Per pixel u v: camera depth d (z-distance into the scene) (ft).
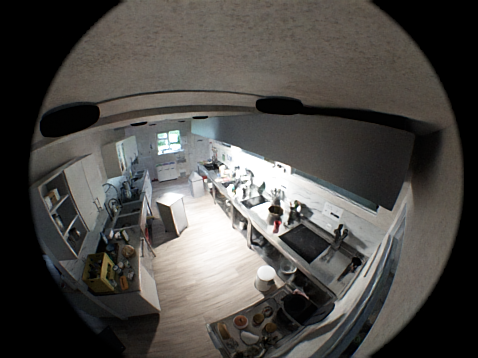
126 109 2.122
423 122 0.959
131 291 2.969
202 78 1.208
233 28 0.422
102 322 2.134
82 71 0.322
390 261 2.074
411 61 0.223
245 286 6.232
